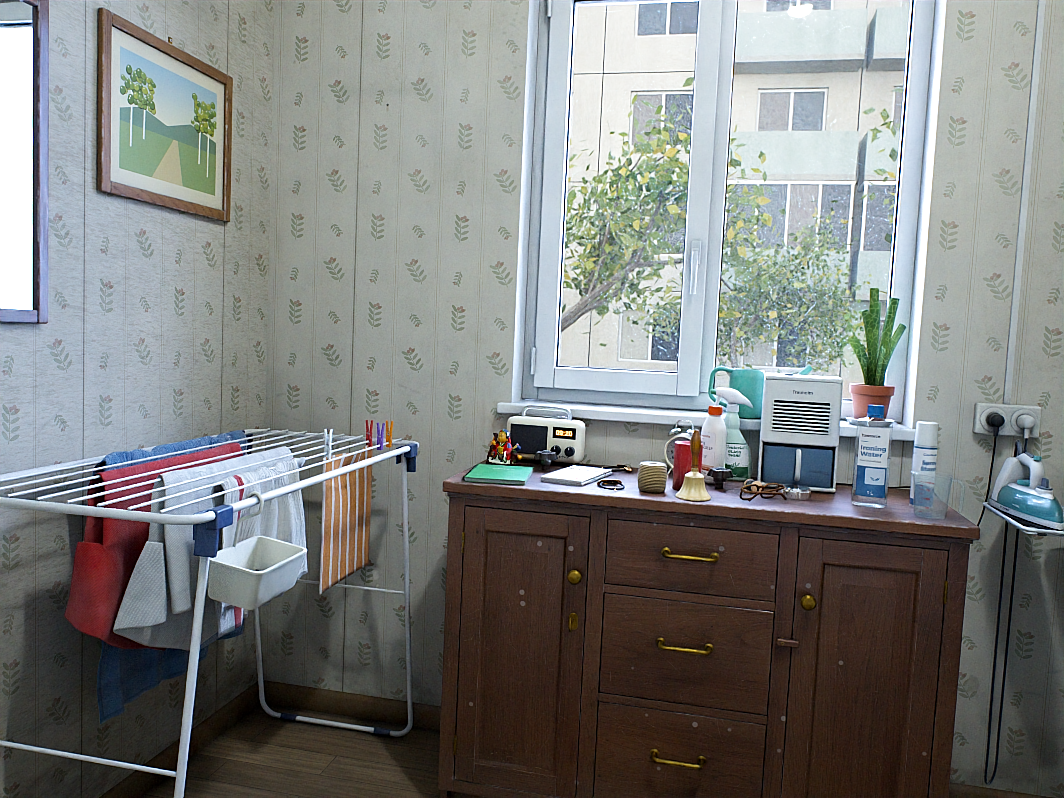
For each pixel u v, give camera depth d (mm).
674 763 1904
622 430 2371
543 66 2476
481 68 2395
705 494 1912
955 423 2177
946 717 1804
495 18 2377
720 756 1919
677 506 1888
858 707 1846
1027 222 2110
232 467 1820
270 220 2570
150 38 1972
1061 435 2124
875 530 1798
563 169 2462
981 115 2118
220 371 2364
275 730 2491
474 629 2032
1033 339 2124
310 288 2555
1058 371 2116
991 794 2203
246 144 2422
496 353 2438
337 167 2511
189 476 1673
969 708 2213
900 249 2292
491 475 2045
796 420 2072
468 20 2394
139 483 1546
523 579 1998
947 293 2162
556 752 2007
